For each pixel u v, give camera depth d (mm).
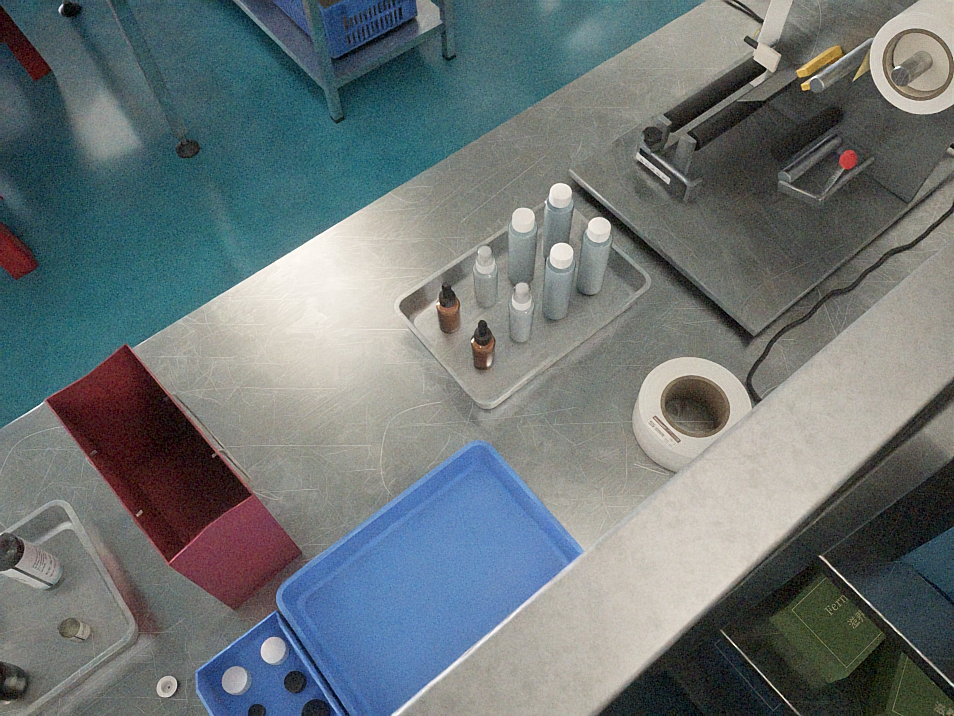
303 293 1126
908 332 464
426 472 990
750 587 948
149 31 2587
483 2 2629
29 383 1950
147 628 903
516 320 1023
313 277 1140
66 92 2454
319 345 1084
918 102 918
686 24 1394
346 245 1167
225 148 2325
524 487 931
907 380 448
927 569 747
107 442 927
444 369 1062
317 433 1019
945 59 872
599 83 1325
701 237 1131
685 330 1086
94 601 915
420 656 880
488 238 1112
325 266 1149
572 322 1090
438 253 1157
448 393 1044
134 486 934
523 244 1035
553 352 1067
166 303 2059
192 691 869
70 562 938
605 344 1077
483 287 1057
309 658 856
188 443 1013
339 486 983
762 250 1118
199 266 2116
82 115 2403
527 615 388
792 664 1097
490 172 1232
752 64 1197
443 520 956
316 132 2350
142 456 991
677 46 1366
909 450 576
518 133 1272
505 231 1119
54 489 987
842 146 1187
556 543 933
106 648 889
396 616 901
